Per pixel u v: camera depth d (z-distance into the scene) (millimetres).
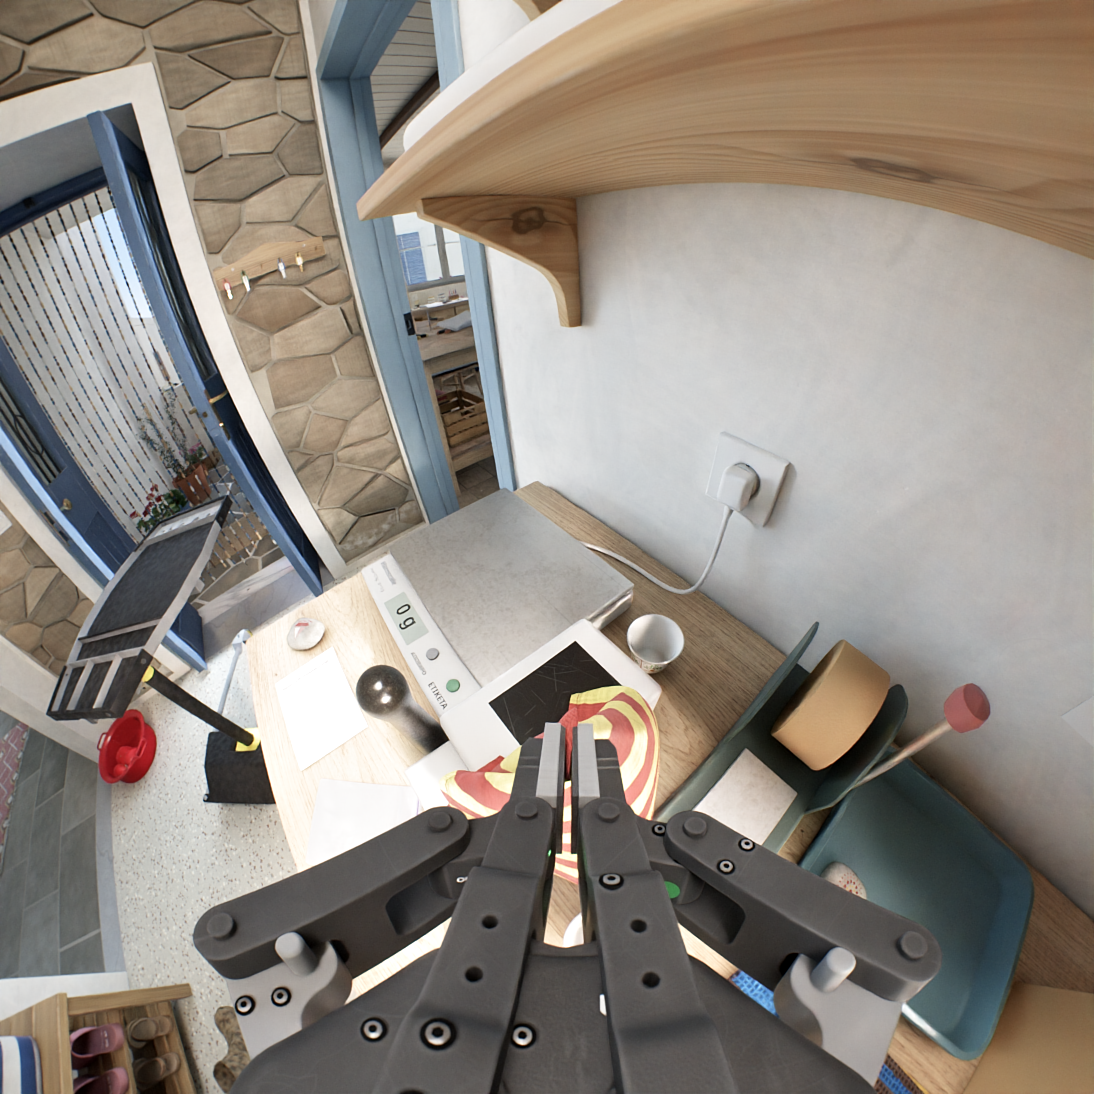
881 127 52
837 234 165
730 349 300
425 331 1881
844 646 246
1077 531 106
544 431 638
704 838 59
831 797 220
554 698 329
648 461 476
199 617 1509
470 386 3612
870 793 275
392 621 440
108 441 1459
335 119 564
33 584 614
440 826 63
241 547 1962
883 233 138
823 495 298
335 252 915
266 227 719
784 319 242
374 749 366
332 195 773
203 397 850
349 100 537
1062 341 76
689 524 472
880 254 150
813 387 256
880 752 199
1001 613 179
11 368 394
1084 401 78
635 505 544
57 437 663
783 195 174
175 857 717
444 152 133
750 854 53
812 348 237
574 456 605
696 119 93
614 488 564
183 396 2683
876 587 286
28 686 602
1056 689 137
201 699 1206
